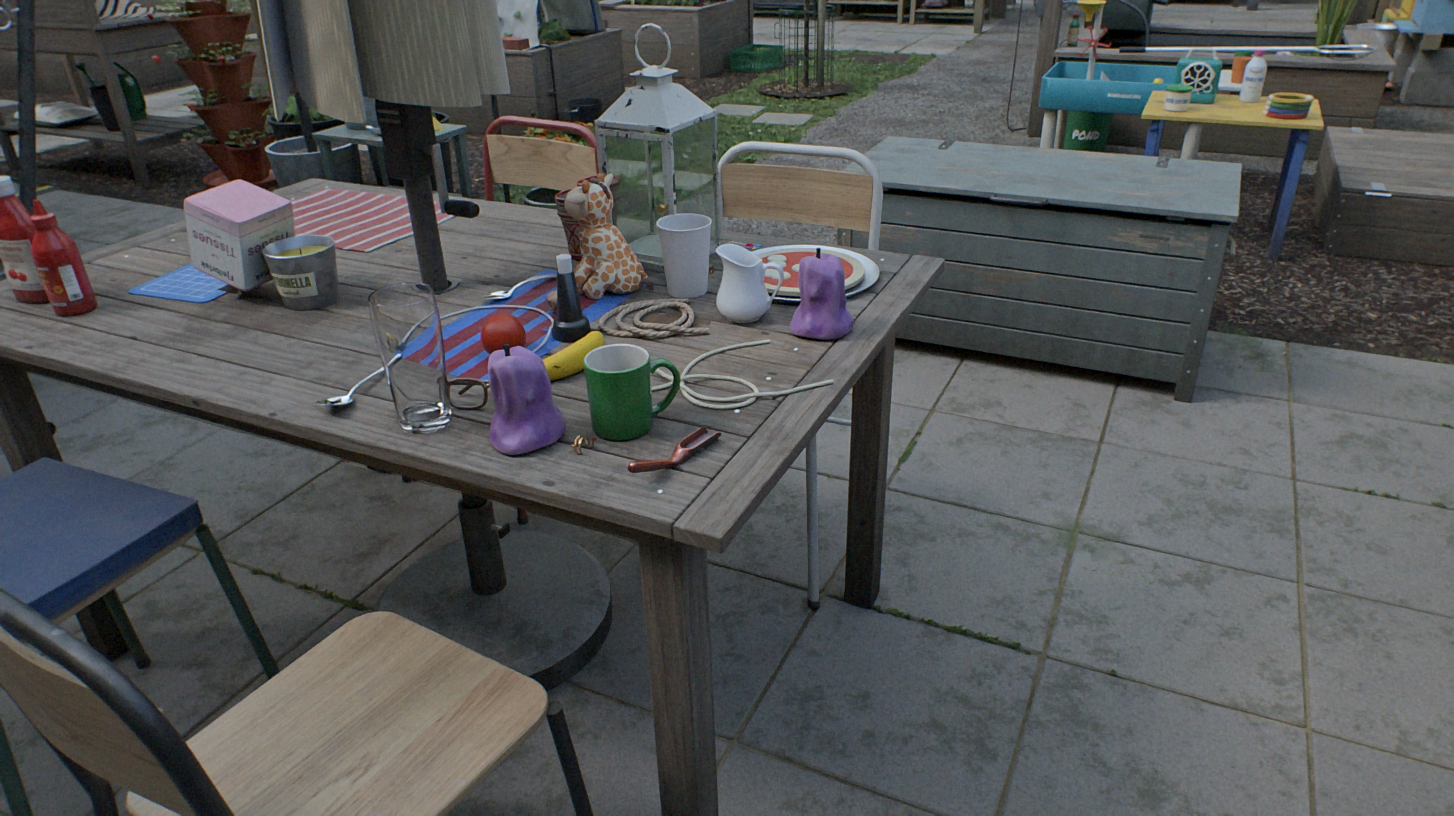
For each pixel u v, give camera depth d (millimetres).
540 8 6367
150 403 1473
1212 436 2582
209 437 2720
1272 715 1729
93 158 5704
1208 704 1755
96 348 1461
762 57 7991
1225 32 5779
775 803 1593
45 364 1448
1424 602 1982
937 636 1932
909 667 1858
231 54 4813
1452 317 3213
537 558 2058
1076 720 1730
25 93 2889
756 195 2134
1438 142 4184
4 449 1717
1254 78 3731
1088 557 2140
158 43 5024
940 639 1924
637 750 1698
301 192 2202
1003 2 9927
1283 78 4853
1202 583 2052
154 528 1461
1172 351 2704
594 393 1151
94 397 2960
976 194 2730
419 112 1501
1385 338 3086
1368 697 1760
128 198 4921
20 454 1699
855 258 1671
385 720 1169
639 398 1155
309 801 1068
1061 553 2158
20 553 1412
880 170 2937
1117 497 2342
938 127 5822
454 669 1242
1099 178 2793
